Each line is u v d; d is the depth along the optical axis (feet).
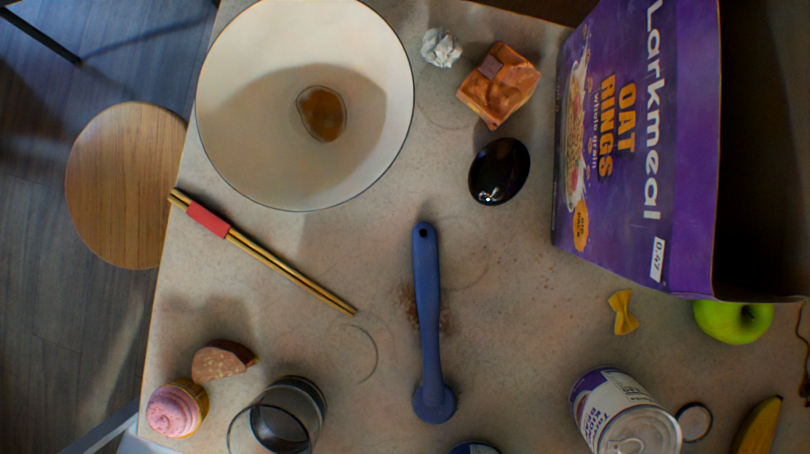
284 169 1.501
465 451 1.589
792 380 1.591
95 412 4.386
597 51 1.131
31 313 4.358
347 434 1.701
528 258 1.620
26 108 4.212
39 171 4.246
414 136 1.614
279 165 1.505
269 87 1.532
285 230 1.661
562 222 1.449
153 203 2.678
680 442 1.273
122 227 2.699
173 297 1.704
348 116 1.596
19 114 4.221
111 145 2.668
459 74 1.591
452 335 1.653
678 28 0.718
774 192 0.767
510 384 1.653
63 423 4.425
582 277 1.614
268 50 1.463
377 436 1.695
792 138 0.714
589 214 1.185
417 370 1.669
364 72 1.490
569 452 1.659
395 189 1.630
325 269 1.663
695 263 0.687
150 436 1.752
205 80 1.373
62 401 4.405
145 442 3.591
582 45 1.260
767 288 0.773
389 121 1.423
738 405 1.610
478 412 1.667
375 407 1.687
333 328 1.675
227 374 1.620
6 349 4.412
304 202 1.394
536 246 1.616
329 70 1.556
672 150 0.749
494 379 1.655
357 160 1.473
